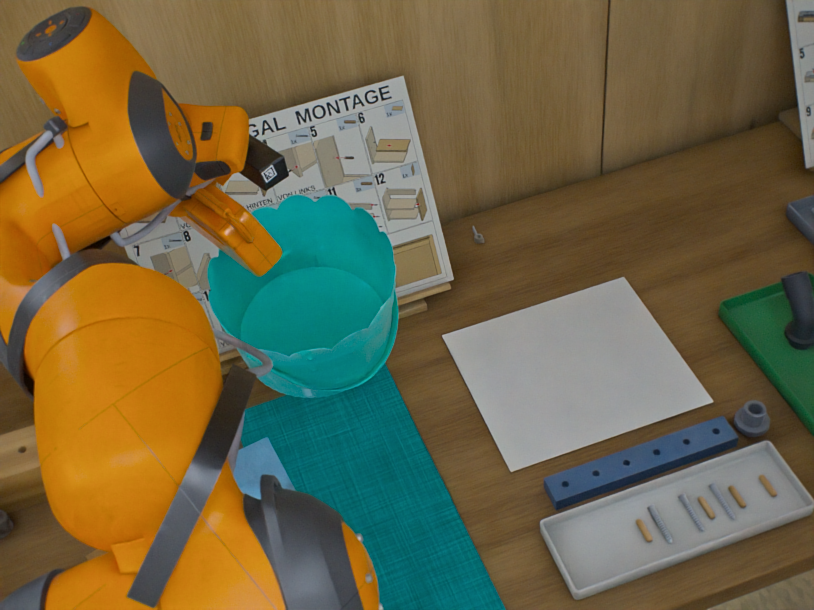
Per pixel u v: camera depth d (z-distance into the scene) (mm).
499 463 1280
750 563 1153
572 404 1326
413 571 1189
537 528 1212
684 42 1514
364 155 1393
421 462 1291
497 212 1595
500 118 1502
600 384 1343
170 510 538
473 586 1168
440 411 1344
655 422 1294
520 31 1407
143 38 1238
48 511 1303
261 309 1136
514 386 1356
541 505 1232
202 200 922
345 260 1140
